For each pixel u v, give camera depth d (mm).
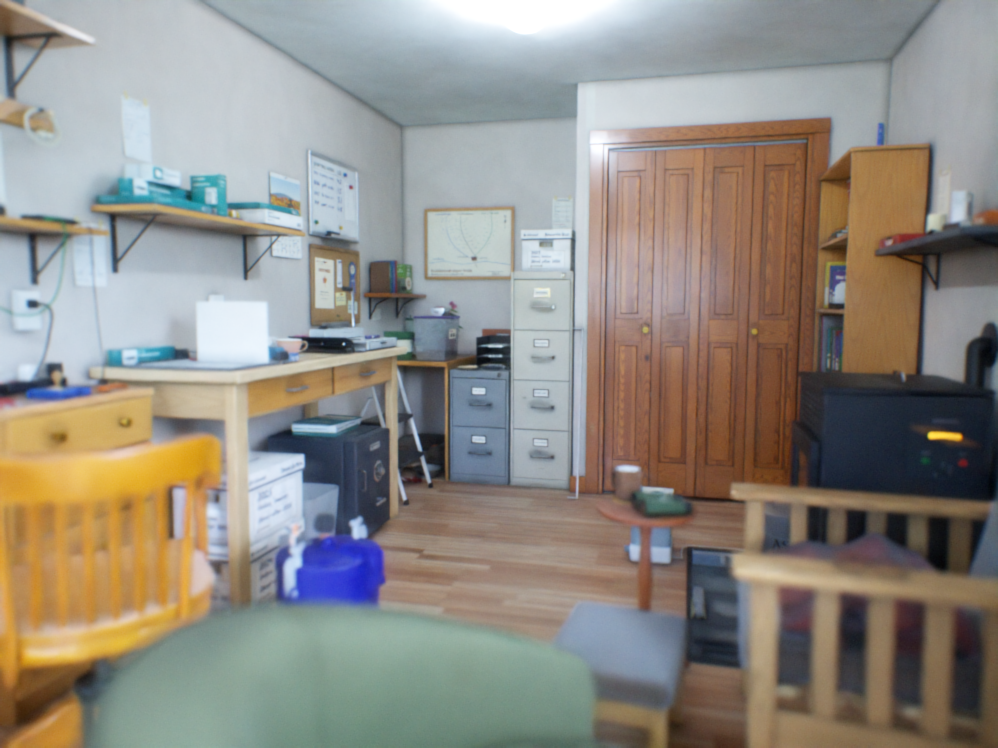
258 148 3539
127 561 1890
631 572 3098
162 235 2917
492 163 5120
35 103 2358
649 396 4280
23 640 1483
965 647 1469
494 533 3607
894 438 2303
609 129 4179
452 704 1234
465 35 3466
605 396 4343
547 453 4480
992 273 2457
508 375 4501
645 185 4191
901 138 3577
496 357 5091
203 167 3149
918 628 1497
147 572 1819
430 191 5245
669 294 4210
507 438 4535
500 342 5076
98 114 2600
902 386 2360
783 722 1514
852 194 3168
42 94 2382
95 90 2586
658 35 3459
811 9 3165
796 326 4057
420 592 2874
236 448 2493
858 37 3498
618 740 1918
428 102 4621
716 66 3908
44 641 1489
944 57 3006
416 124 5192
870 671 1463
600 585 2954
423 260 5299
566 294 4373
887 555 1791
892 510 1967
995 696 1403
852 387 2319
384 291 4711
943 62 3016
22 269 2322
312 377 2982
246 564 2568
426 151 5228
